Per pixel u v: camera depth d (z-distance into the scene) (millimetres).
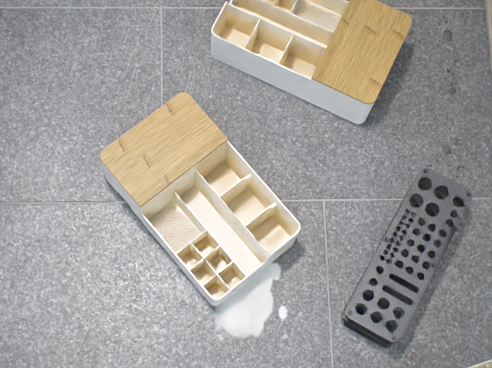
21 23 1903
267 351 1754
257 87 1895
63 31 1904
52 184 1817
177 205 1809
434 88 1916
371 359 1761
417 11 1961
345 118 1883
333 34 1818
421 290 1733
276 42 1895
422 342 1775
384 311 1718
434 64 1930
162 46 1908
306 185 1845
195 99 1880
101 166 1832
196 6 1936
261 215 1751
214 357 1746
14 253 1777
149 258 1789
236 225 1767
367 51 1813
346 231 1825
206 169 1806
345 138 1876
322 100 1857
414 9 1961
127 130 1855
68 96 1867
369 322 1711
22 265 1771
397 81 1916
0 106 1853
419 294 1731
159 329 1754
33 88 1867
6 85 1866
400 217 1768
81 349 1736
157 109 1757
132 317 1757
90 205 1810
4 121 1845
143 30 1914
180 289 1776
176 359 1741
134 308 1762
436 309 1793
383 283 1732
